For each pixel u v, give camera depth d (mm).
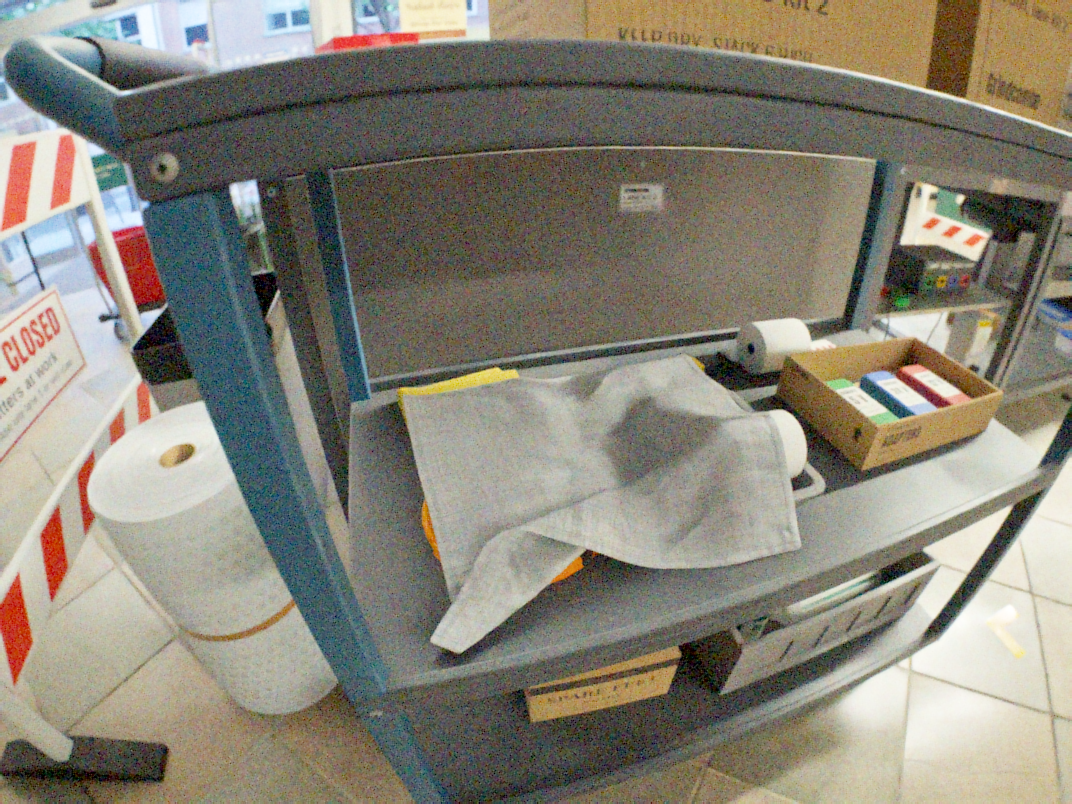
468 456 546
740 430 467
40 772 630
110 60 200
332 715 824
